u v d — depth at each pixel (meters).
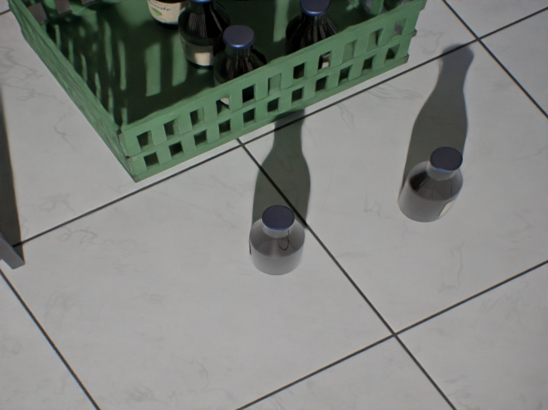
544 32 1.583
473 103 1.550
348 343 1.449
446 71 1.564
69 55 1.561
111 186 1.510
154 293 1.467
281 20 1.579
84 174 1.515
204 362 1.440
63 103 1.545
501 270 1.479
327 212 1.501
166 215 1.499
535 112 1.547
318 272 1.477
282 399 1.427
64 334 1.450
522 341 1.451
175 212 1.500
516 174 1.520
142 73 1.553
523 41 1.579
